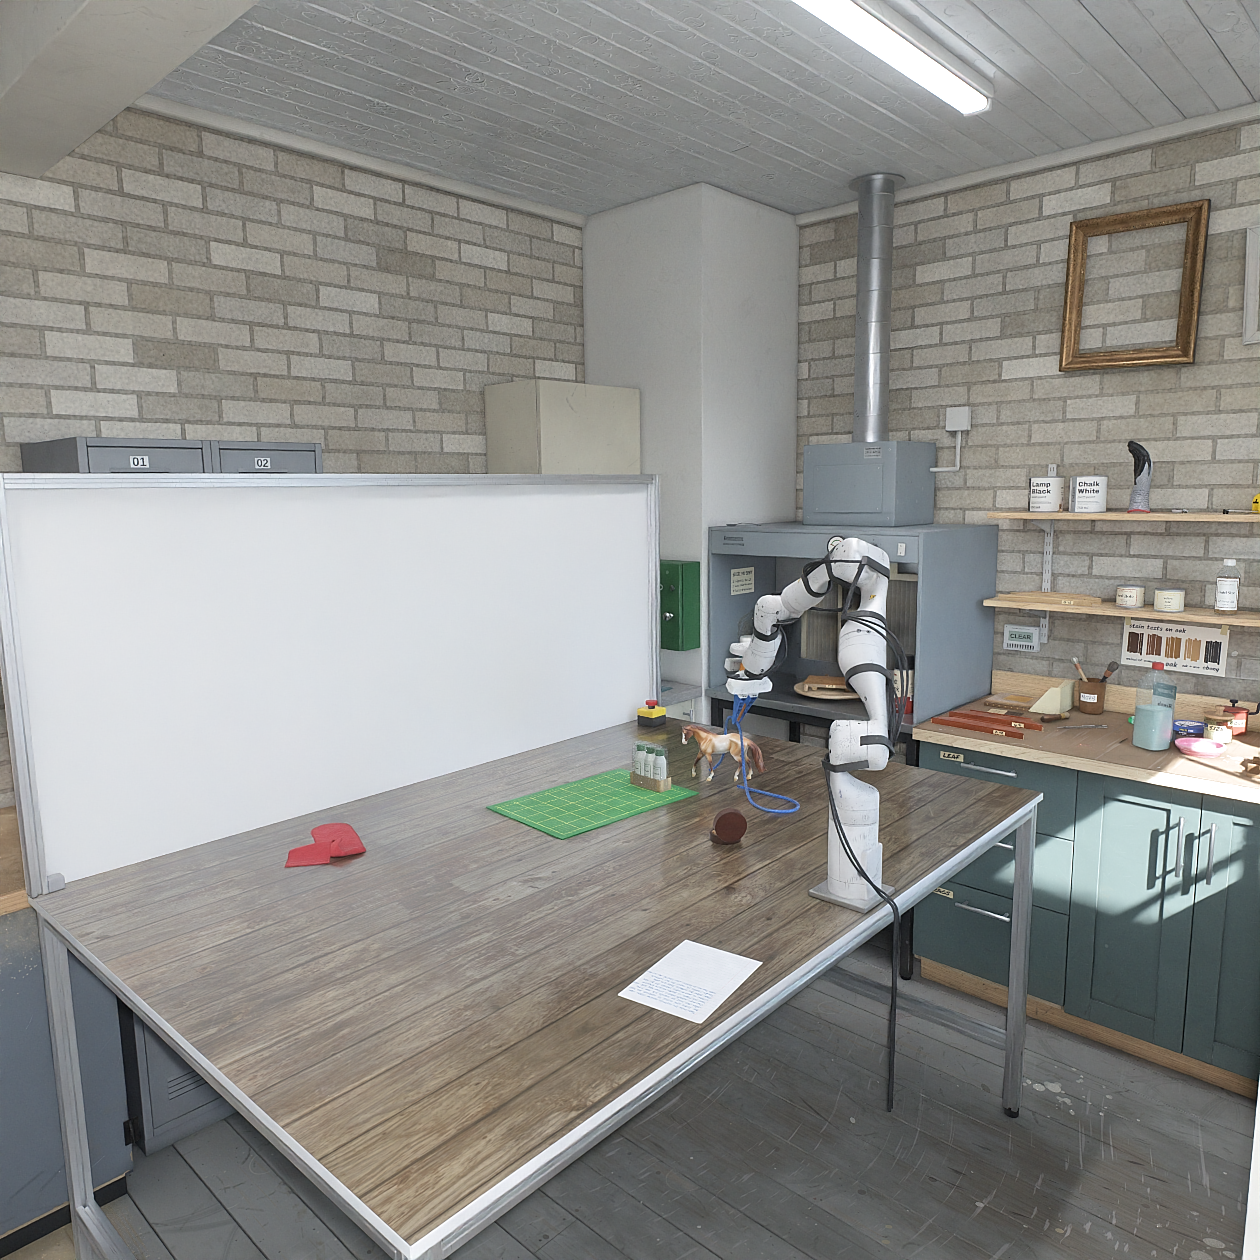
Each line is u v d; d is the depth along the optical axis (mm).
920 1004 2616
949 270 3365
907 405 3534
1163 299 2915
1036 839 2781
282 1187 2254
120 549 1903
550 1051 1299
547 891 1815
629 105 2640
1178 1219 2120
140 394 2597
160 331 2620
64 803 1868
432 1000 1432
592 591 2938
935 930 3044
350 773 2349
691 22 2173
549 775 2549
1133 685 3104
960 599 3161
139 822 1979
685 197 3360
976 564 3231
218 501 2042
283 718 2201
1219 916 2469
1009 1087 2466
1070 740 2793
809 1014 2962
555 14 2131
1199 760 2577
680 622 3456
